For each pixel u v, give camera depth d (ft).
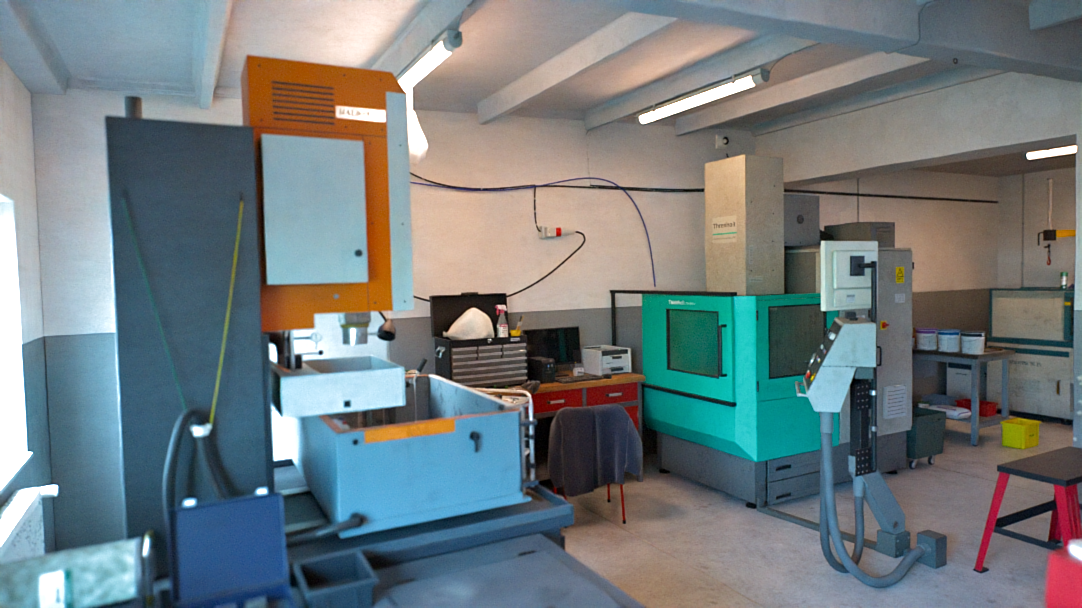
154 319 7.128
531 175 18.135
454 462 7.907
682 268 20.624
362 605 6.297
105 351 13.740
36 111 13.101
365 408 8.356
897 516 12.757
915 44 10.483
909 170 25.574
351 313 8.875
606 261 19.330
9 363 11.382
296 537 7.071
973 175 27.494
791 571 12.247
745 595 11.382
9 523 8.735
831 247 11.783
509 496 8.254
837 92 17.847
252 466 7.617
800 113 19.962
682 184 20.531
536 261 18.279
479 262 17.505
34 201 12.974
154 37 11.366
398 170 8.809
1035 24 11.758
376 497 7.488
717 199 17.305
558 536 8.447
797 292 17.581
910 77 16.645
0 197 10.843
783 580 11.899
